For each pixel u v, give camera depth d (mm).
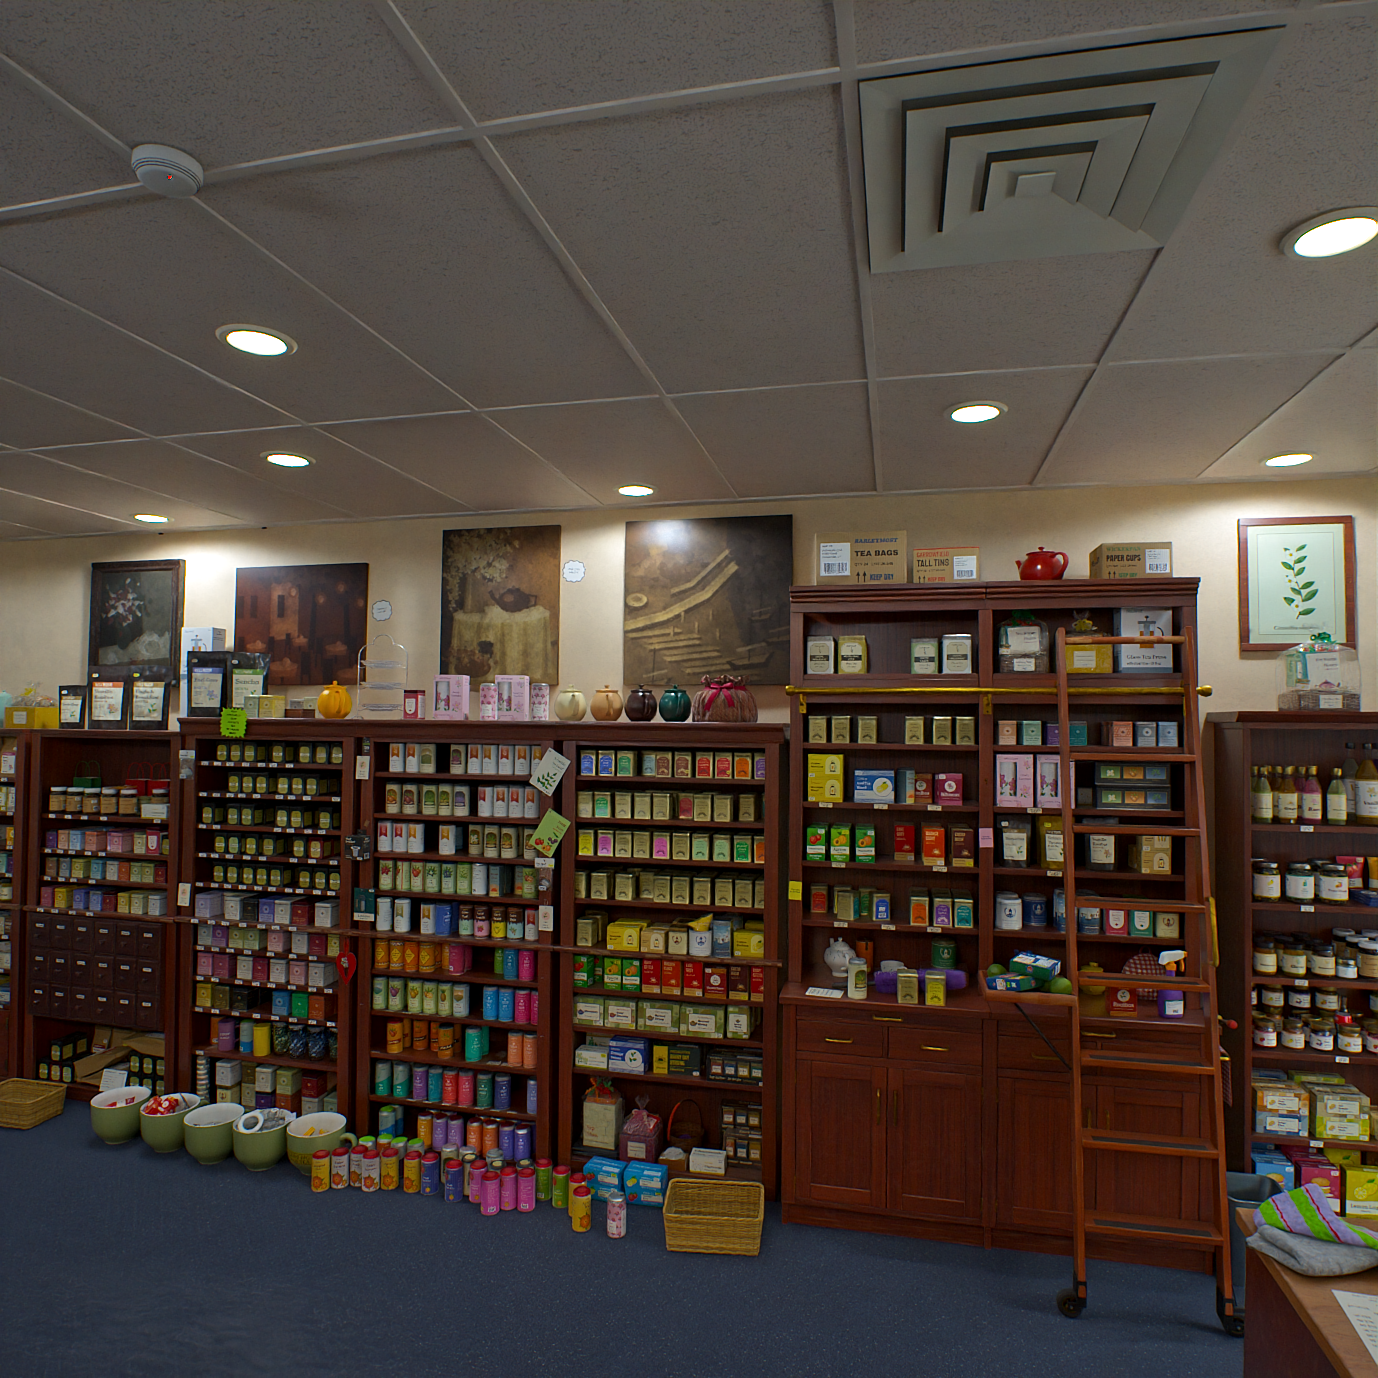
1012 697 3274
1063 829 3033
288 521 4307
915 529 3691
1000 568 3608
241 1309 2708
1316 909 3037
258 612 4351
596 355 2334
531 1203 3318
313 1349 2540
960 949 3556
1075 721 3258
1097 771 3236
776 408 2713
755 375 2456
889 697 3375
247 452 3195
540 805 3675
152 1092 4111
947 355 2308
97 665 4569
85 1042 4372
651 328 2168
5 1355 2463
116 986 4104
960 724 3346
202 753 4165
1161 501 3479
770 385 2528
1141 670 3263
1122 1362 2512
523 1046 3705
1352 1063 3239
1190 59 1244
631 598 3918
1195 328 2120
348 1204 3333
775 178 1560
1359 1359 1426
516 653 4031
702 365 2391
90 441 3064
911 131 1401
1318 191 1557
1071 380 2457
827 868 3688
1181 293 1949
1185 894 3115
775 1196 3399
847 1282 2896
